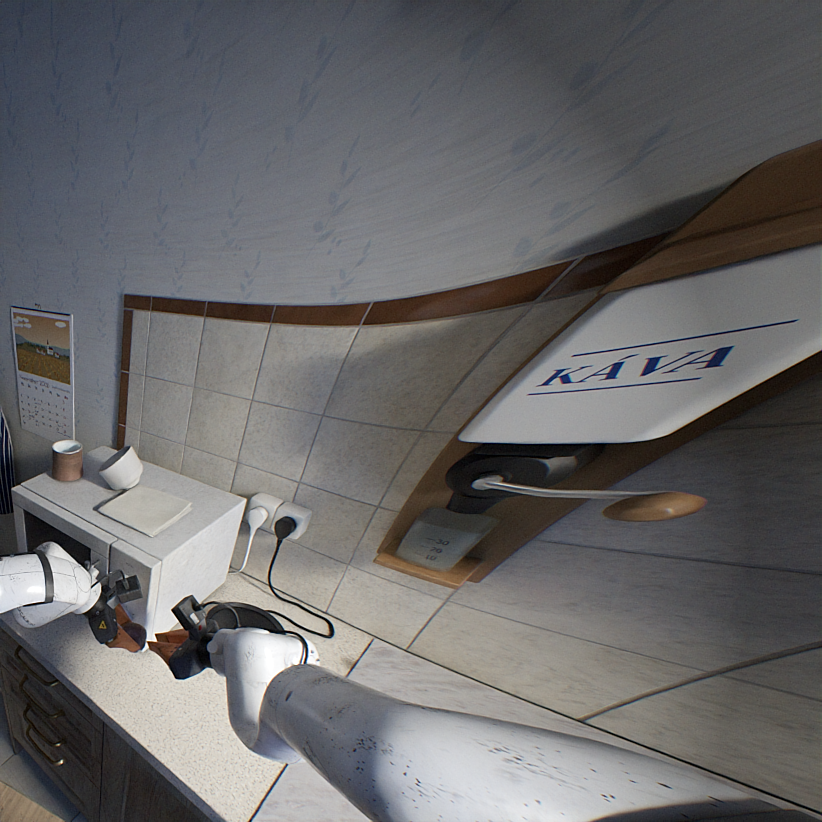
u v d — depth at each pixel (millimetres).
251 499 1061
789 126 663
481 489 711
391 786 294
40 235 1261
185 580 982
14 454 1858
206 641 707
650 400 639
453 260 748
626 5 683
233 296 946
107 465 1102
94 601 775
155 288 1068
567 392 653
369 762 301
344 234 801
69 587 633
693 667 817
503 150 717
